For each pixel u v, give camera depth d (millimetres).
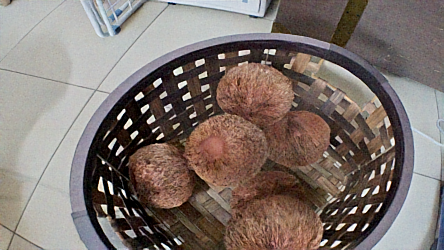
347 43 572
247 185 423
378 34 511
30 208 471
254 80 398
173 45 677
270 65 471
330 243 336
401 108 343
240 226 310
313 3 502
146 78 364
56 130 557
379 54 563
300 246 282
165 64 371
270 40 399
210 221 474
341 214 397
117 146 407
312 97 491
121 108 357
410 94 625
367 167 436
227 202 490
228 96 426
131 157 435
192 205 489
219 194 497
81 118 572
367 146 435
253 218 303
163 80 408
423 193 496
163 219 472
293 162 455
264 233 287
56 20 752
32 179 501
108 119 337
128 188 491
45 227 455
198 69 432
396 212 273
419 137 563
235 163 377
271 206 309
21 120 568
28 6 817
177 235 459
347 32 539
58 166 517
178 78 425
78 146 308
